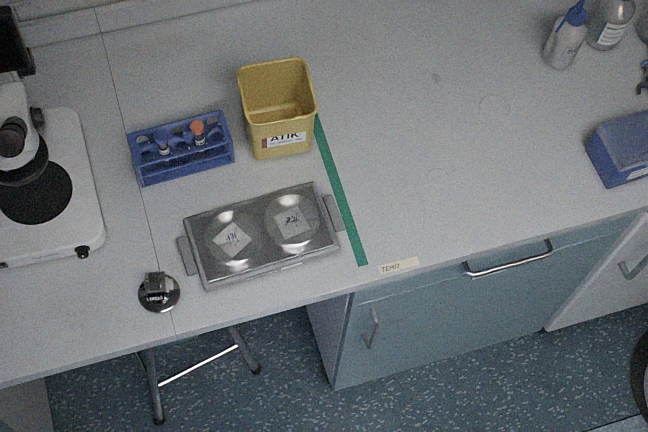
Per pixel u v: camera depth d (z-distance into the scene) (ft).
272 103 5.256
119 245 4.867
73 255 4.826
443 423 7.545
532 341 7.901
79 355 4.599
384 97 5.376
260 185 5.075
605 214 5.138
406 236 5.000
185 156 5.107
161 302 4.713
